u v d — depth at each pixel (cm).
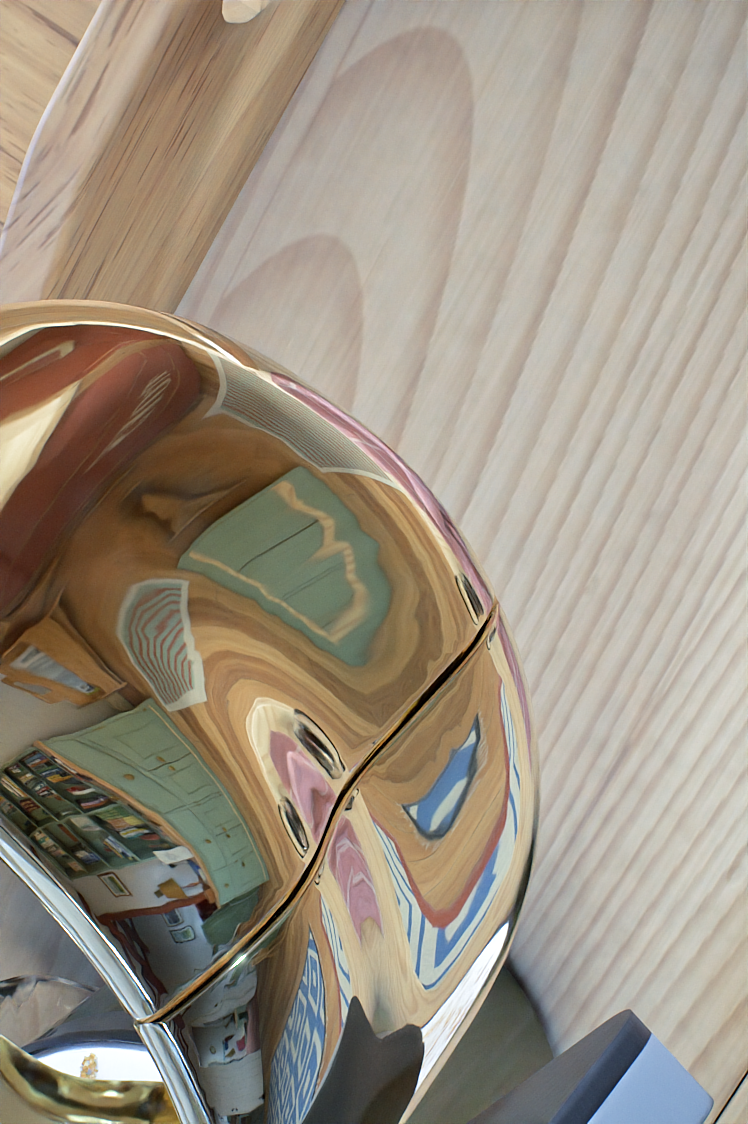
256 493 14.2
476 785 14.6
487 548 48.0
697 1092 14.6
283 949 12.6
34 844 12.0
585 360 46.9
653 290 46.3
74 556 13.3
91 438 14.0
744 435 46.2
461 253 47.3
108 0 40.9
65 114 41.5
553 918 48.8
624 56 45.8
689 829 47.7
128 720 12.6
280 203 48.3
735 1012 47.9
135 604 13.2
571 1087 14.1
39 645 12.7
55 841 12.1
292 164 48.1
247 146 47.1
